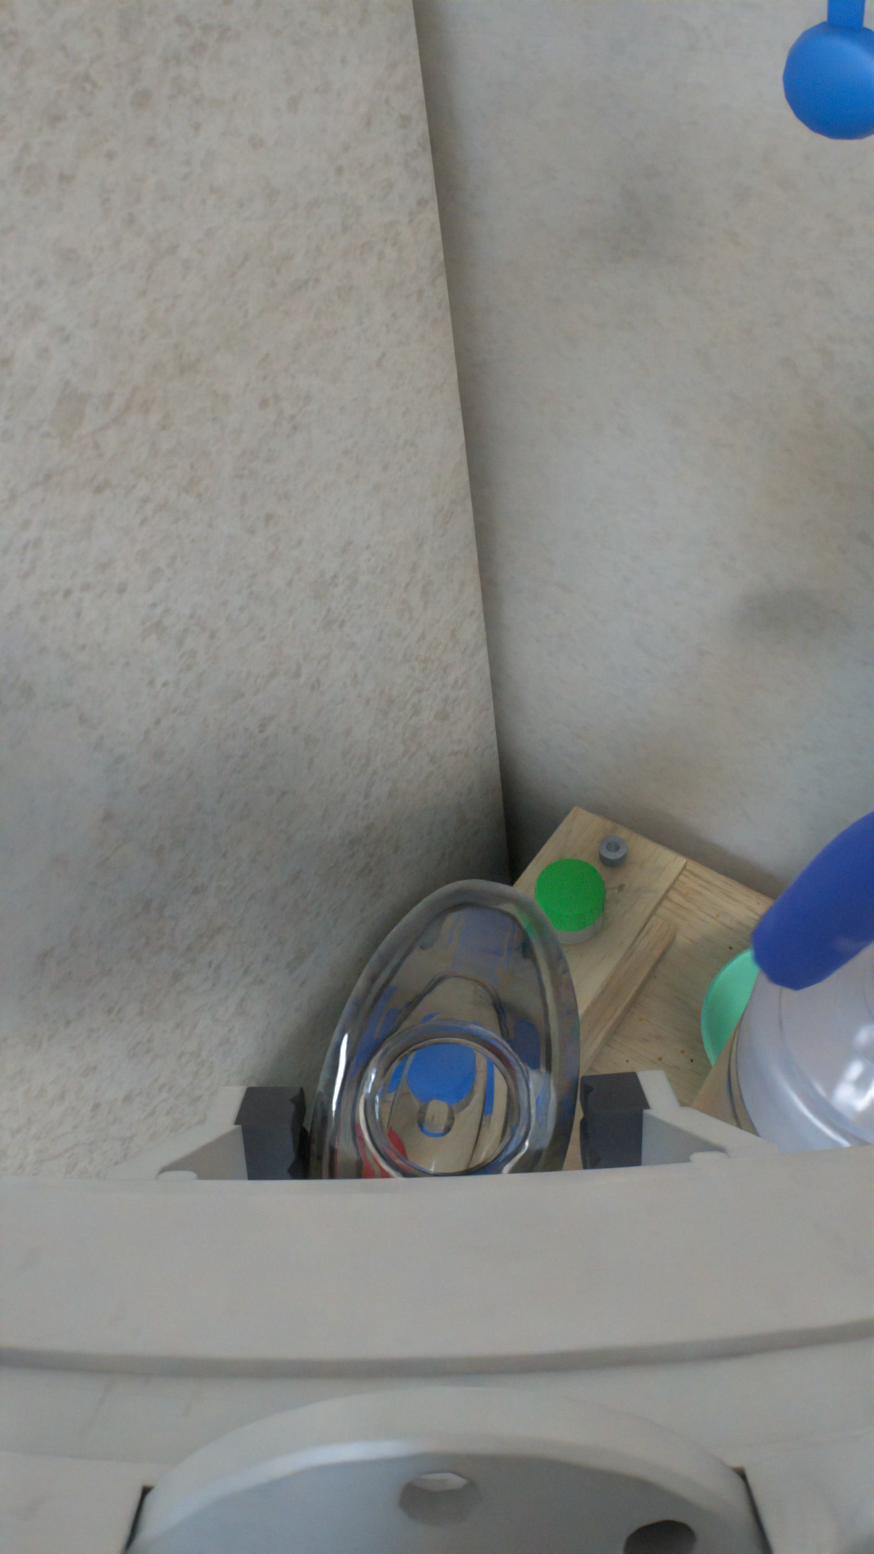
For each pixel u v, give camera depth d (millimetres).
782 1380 97
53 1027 360
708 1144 156
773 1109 209
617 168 311
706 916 511
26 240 228
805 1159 135
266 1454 76
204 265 276
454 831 567
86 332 255
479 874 620
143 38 224
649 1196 129
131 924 374
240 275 288
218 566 335
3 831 305
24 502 263
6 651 279
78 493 277
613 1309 108
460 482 430
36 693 295
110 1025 388
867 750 427
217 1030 453
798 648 413
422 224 340
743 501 379
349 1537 76
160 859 373
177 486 306
